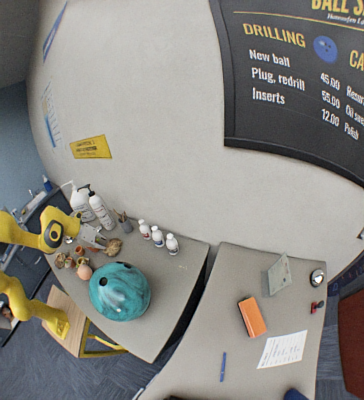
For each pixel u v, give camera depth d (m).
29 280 0.816
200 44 0.181
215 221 0.533
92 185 0.842
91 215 0.815
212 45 0.174
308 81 0.119
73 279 0.497
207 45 0.178
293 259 0.437
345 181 0.187
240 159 0.341
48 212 0.371
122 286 0.309
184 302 0.435
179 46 0.198
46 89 0.422
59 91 0.412
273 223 0.412
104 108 0.408
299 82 0.138
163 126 0.375
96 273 0.332
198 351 0.248
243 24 0.087
